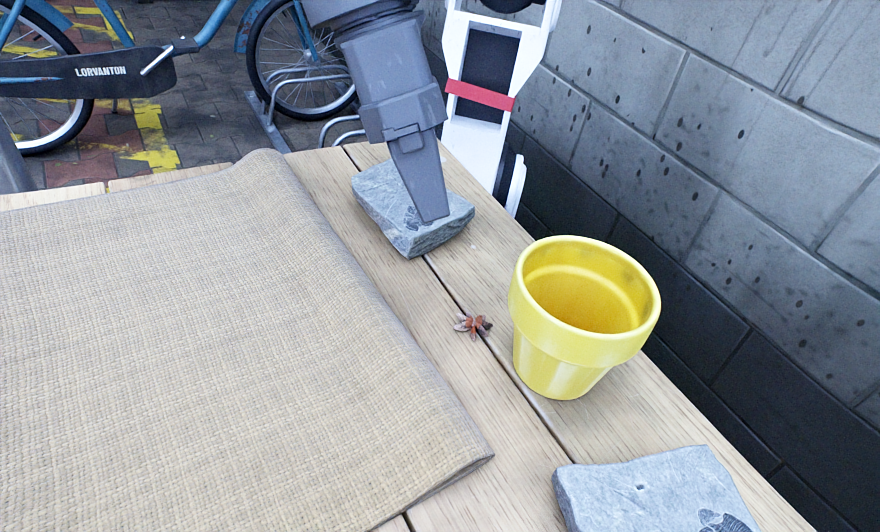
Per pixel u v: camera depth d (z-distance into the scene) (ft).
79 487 1.077
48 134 6.071
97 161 6.190
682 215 3.916
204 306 1.450
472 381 1.409
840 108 2.909
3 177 2.280
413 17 1.181
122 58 5.845
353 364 1.359
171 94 7.501
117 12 9.230
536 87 4.942
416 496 1.151
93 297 1.422
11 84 5.564
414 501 1.147
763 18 3.129
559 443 1.330
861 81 2.819
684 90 3.666
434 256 1.747
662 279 4.216
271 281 1.547
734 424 3.956
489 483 1.214
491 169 3.032
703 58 3.506
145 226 1.643
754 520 1.134
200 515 1.067
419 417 1.237
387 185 1.837
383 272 1.662
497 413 1.348
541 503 1.196
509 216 1.960
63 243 1.548
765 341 3.595
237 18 9.761
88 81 5.816
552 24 2.796
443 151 2.229
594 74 4.315
